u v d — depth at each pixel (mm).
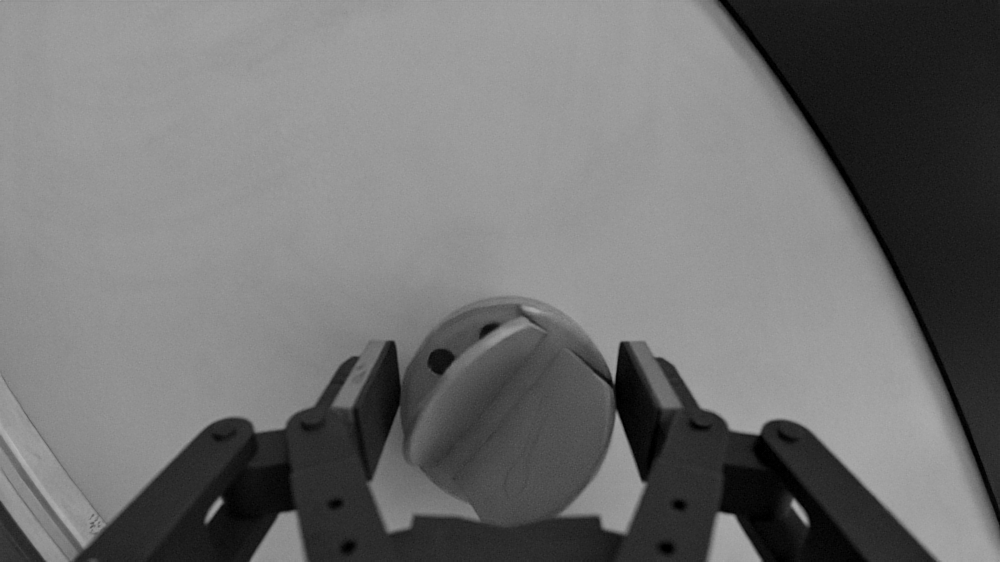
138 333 153
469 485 128
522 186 148
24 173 152
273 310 151
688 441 85
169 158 150
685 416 93
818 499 67
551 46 146
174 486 69
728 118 145
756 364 149
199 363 153
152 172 150
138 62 149
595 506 152
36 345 155
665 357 149
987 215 140
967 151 139
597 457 110
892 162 141
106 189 151
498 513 118
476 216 149
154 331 153
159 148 150
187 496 67
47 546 129
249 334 152
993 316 142
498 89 147
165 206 151
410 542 64
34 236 153
